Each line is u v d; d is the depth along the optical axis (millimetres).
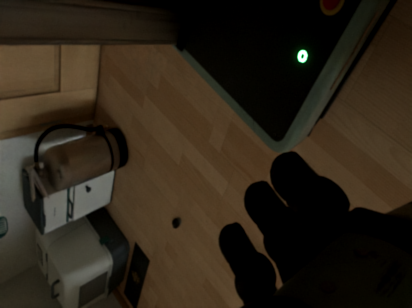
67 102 1471
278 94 652
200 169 1231
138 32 658
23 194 1495
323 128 857
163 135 1329
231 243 123
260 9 629
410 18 667
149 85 1304
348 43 542
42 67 1280
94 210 1828
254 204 118
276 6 606
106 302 1994
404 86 706
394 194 780
